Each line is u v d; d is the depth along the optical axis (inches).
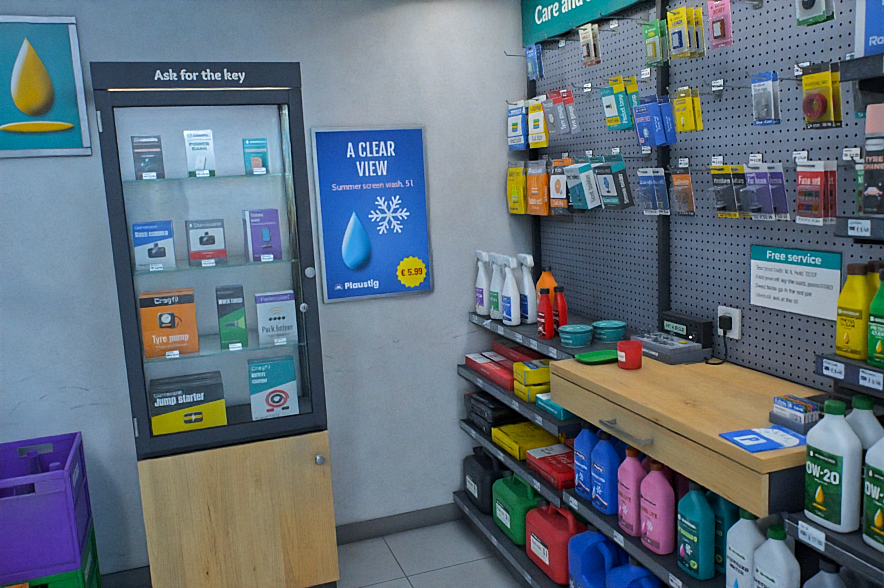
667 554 75.77
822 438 54.12
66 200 102.40
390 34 114.62
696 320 86.61
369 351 119.92
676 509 81.36
